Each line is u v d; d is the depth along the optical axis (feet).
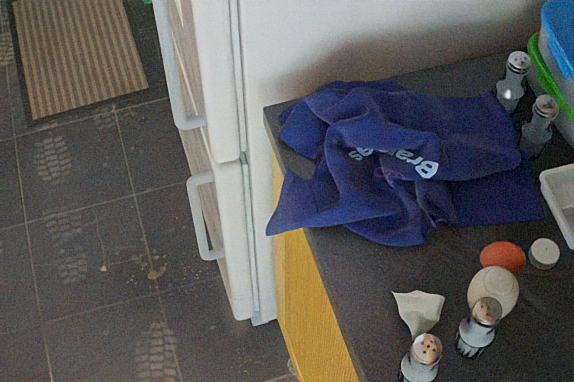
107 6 8.208
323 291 3.682
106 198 6.932
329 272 3.216
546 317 3.105
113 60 7.787
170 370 6.083
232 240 4.980
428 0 3.656
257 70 3.712
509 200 3.381
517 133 3.588
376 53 3.873
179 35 4.318
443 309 3.127
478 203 3.381
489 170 3.383
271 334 6.255
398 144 3.350
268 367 6.105
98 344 6.191
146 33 8.012
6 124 7.380
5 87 7.633
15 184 7.008
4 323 6.273
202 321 6.311
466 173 3.333
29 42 7.936
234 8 3.385
